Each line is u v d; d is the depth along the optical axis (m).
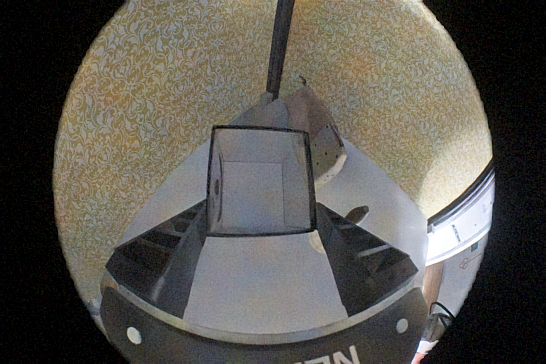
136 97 0.152
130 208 0.243
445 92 0.118
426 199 0.354
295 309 0.236
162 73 0.175
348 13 0.184
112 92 0.094
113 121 0.126
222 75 0.316
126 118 0.153
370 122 0.392
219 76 0.310
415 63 0.156
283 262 0.287
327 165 0.277
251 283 0.257
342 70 0.339
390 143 0.380
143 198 0.280
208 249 0.278
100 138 0.108
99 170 0.125
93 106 0.064
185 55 0.191
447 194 0.251
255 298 0.242
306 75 0.426
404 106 0.270
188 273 0.058
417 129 0.273
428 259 0.972
